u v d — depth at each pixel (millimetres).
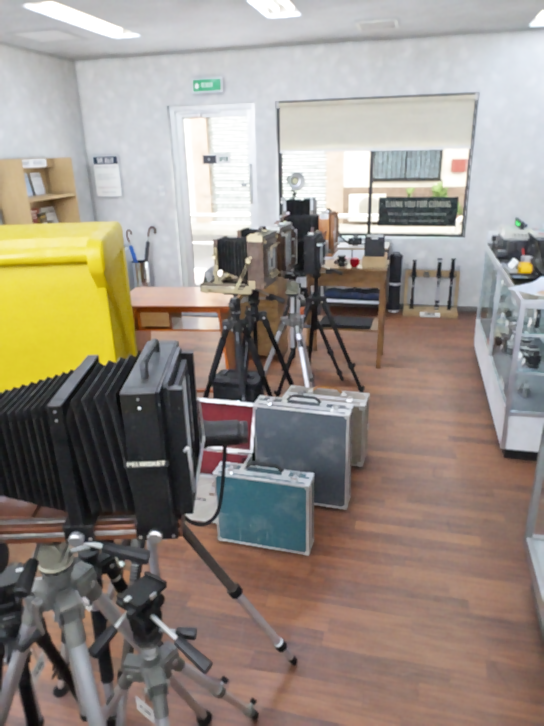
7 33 4551
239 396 3138
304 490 2309
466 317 5719
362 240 5806
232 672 1900
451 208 5698
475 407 3764
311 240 3146
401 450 3256
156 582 1238
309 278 4331
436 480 2957
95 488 933
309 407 2613
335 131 5646
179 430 896
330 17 4287
